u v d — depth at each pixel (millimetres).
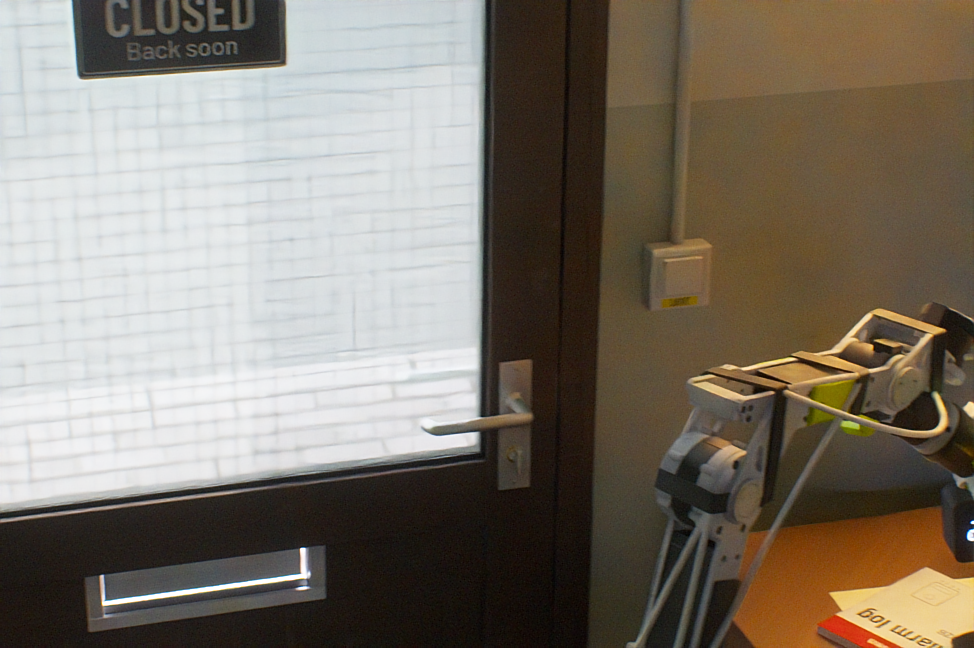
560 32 2345
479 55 2346
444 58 2334
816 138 2512
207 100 2267
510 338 2473
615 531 2636
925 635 2291
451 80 2347
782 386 1744
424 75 2335
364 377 2454
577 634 2663
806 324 2608
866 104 2516
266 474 2462
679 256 2476
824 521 2734
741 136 2479
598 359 2533
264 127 2299
